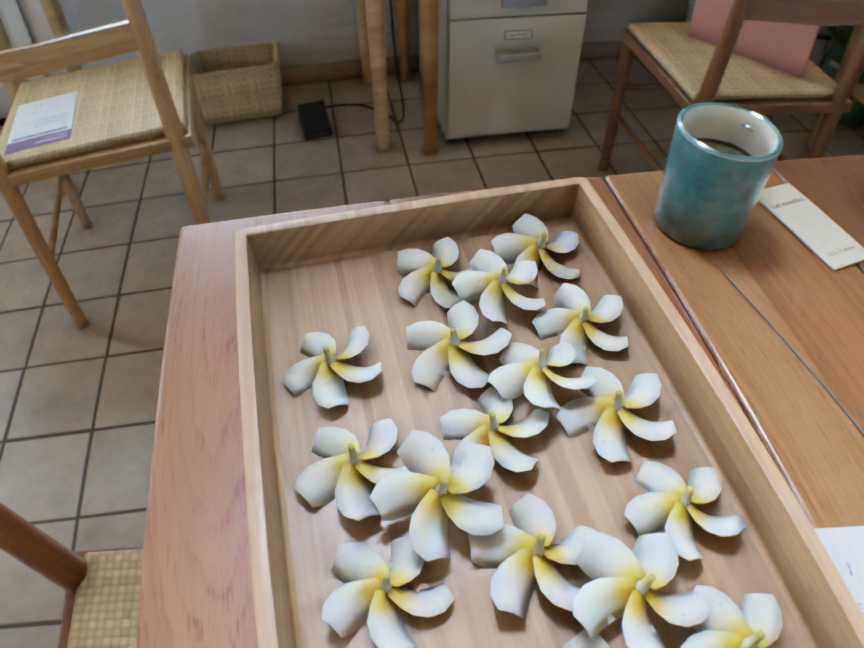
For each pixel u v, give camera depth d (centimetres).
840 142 199.1
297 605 30.9
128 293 153.2
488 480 35.6
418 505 32.0
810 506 34.6
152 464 37.3
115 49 102.6
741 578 31.2
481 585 31.5
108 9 192.9
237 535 34.2
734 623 28.7
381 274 47.1
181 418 39.5
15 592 102.3
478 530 31.7
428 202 47.5
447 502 32.0
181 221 171.8
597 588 29.2
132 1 97.1
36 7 186.6
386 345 42.4
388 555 32.7
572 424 37.6
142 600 31.6
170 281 155.7
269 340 42.8
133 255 162.6
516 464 34.9
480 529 31.8
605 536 31.2
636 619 28.1
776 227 51.7
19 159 115.2
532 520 33.4
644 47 147.5
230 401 40.3
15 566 105.6
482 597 31.1
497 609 30.7
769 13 110.6
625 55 157.7
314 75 224.0
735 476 34.3
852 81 126.0
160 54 144.1
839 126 206.4
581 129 201.5
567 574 31.8
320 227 46.5
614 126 173.7
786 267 48.4
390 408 39.0
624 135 199.2
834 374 41.1
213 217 172.7
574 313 42.4
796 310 45.2
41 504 114.3
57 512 113.2
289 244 46.8
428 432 37.8
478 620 30.3
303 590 31.4
